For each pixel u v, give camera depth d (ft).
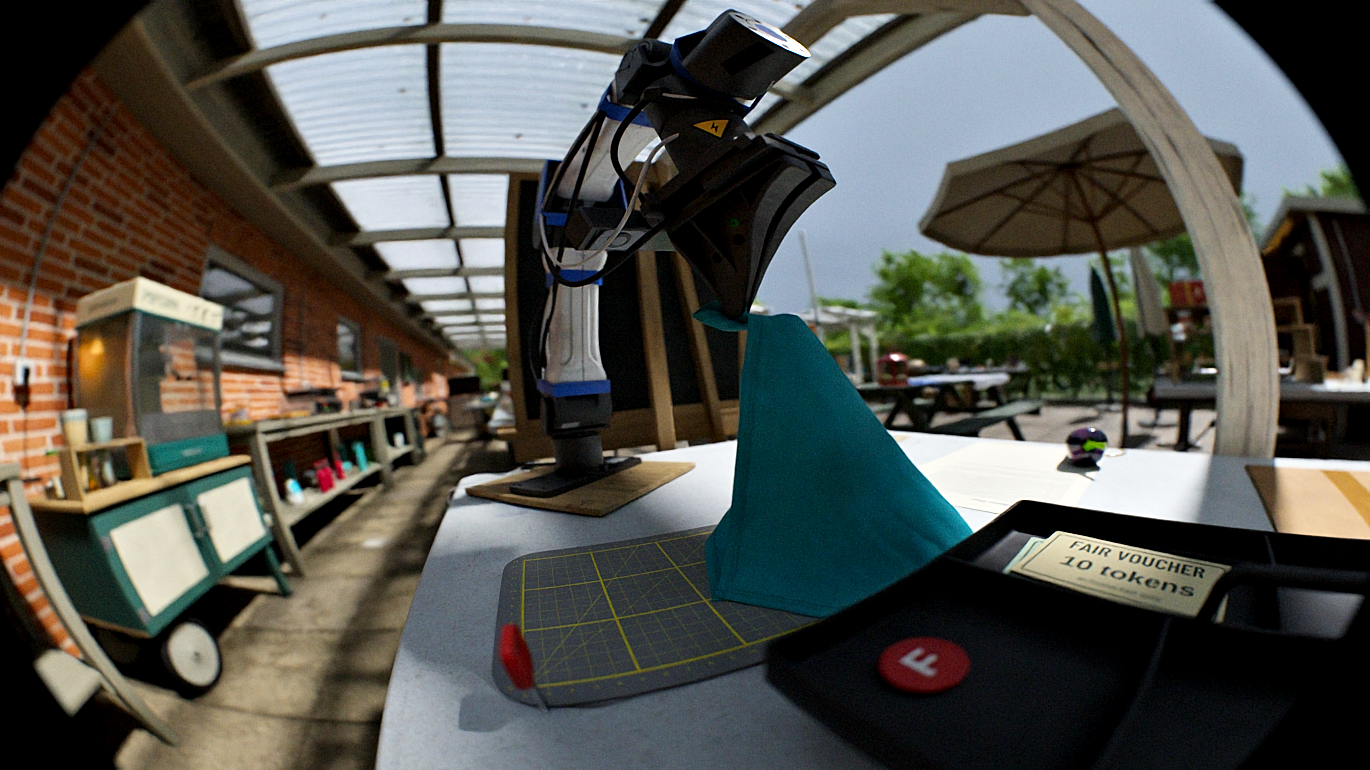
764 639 0.505
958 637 0.295
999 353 21.150
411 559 4.917
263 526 3.060
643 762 0.260
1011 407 8.254
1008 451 1.430
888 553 0.560
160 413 1.792
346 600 3.364
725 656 0.470
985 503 0.922
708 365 2.895
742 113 0.629
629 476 1.631
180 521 1.630
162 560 1.199
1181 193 0.574
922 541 0.551
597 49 2.594
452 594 0.674
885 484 0.593
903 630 0.337
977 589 0.360
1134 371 12.175
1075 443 1.013
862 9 1.530
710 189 0.625
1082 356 14.779
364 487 9.600
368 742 1.226
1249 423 0.512
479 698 0.359
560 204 1.319
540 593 0.691
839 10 1.683
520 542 0.999
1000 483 1.057
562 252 1.143
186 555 1.541
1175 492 0.560
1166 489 0.601
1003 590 0.326
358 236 6.645
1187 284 2.562
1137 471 0.803
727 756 0.266
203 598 2.228
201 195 2.552
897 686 0.240
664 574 0.774
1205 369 8.564
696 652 0.486
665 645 0.510
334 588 3.601
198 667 0.941
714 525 1.057
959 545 0.431
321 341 8.720
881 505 0.582
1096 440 0.951
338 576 3.970
